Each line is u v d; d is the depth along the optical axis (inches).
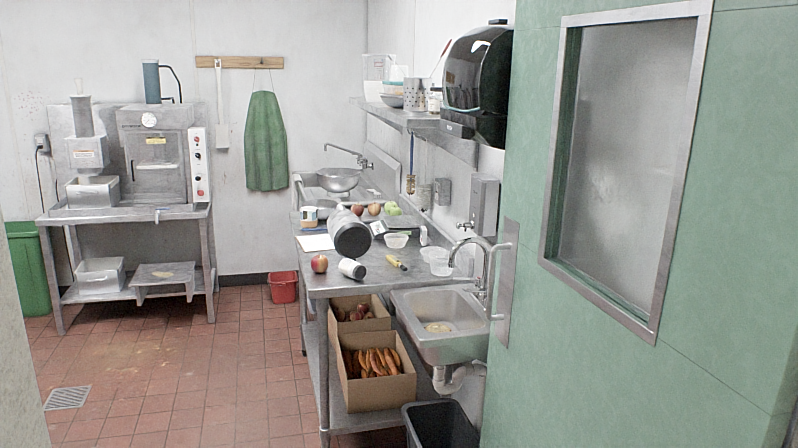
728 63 30.02
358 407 91.92
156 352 125.37
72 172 137.53
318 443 96.95
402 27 117.23
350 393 90.74
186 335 133.73
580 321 46.22
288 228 163.32
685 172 33.63
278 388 113.19
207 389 111.89
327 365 84.25
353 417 91.06
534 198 53.03
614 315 41.41
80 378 113.69
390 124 121.19
